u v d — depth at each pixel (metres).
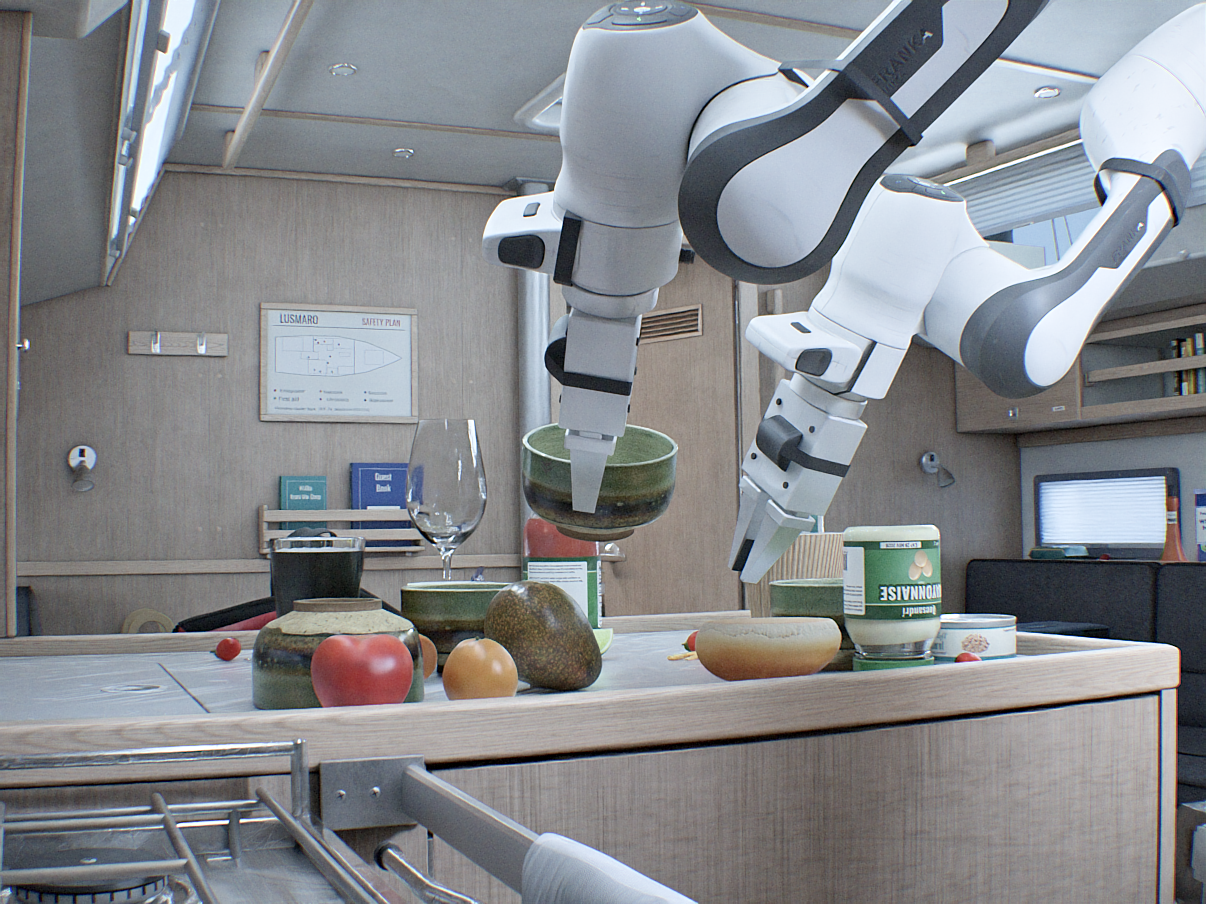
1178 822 2.080
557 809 0.811
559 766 0.813
